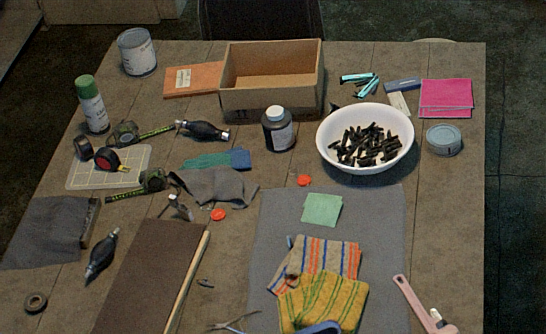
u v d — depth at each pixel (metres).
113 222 2.291
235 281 2.151
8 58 4.141
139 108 2.654
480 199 2.378
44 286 2.114
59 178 2.413
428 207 2.354
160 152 2.504
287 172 2.450
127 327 1.992
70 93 4.118
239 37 3.406
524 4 4.713
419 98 2.693
